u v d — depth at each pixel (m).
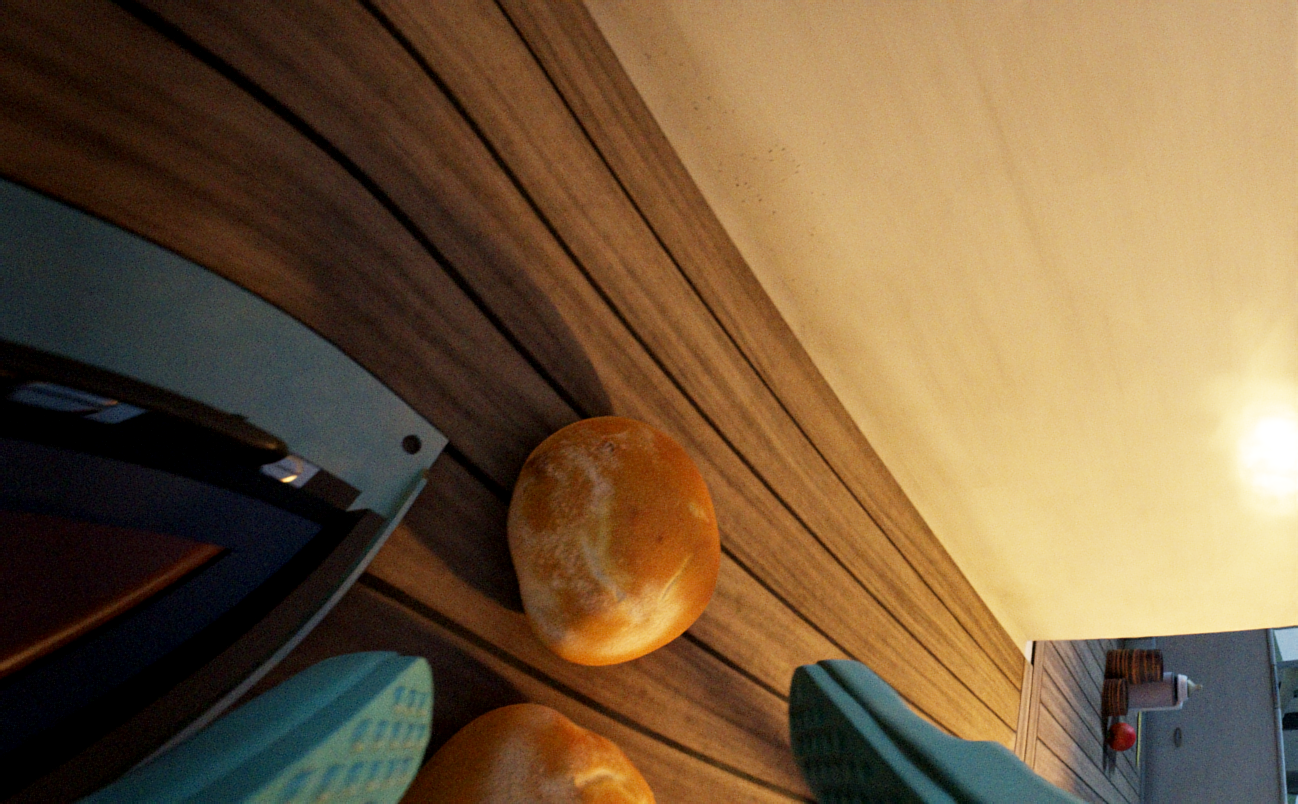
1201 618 0.723
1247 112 0.296
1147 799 1.736
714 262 0.347
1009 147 0.332
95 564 0.093
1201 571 0.639
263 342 0.142
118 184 0.131
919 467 0.563
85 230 0.126
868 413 0.511
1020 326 0.427
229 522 0.107
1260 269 0.365
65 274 0.123
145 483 0.101
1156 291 0.390
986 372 0.464
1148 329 0.413
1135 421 0.481
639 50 0.302
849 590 0.437
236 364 0.137
